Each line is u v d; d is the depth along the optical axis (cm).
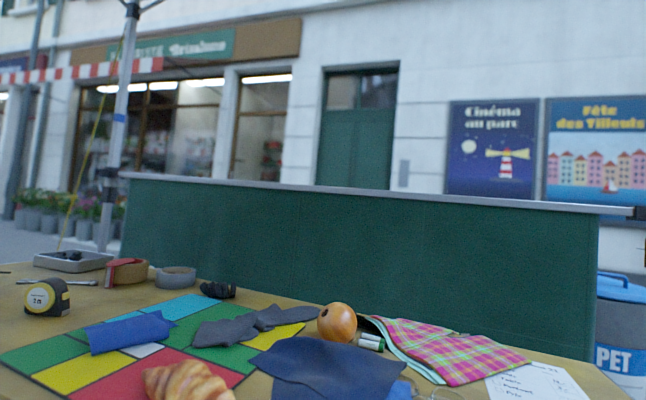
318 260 94.3
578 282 71.7
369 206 90.4
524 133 316.4
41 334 47.3
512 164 317.6
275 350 47.7
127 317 55.7
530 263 75.5
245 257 103.7
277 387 39.0
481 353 53.0
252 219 104.0
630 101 288.6
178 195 115.8
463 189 331.5
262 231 102.2
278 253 99.4
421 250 84.7
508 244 77.2
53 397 33.8
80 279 75.9
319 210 95.6
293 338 48.6
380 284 86.7
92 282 71.9
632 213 68.9
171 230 115.4
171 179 116.8
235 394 37.2
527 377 47.9
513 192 315.1
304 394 36.7
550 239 74.4
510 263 77.0
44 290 53.3
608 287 93.7
